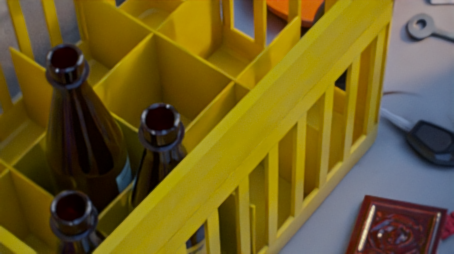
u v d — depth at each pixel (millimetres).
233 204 909
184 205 766
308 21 1119
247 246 911
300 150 896
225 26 1100
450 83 1095
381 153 1050
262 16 1046
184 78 1020
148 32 1005
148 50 1007
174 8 1138
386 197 1022
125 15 1012
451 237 995
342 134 973
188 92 1033
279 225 1001
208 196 792
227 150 768
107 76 973
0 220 949
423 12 1149
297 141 880
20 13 985
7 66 1246
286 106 825
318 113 1071
